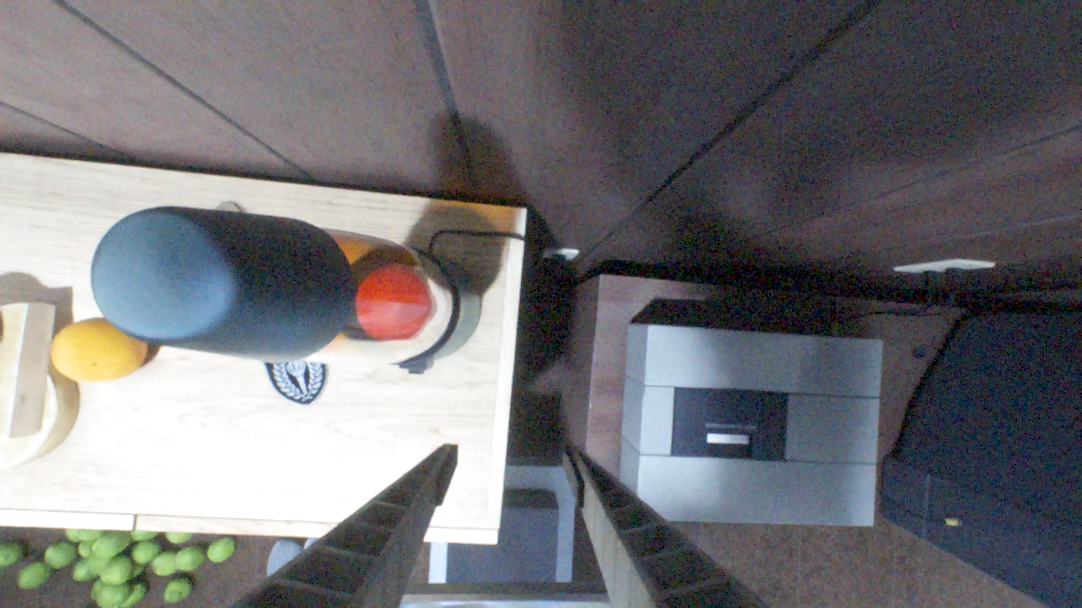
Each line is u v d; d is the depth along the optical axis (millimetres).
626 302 839
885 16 194
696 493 708
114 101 352
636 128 322
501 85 278
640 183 442
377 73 277
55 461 474
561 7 205
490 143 372
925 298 1172
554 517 1001
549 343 1326
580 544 1326
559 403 1327
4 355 424
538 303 1325
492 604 548
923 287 979
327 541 72
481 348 517
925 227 513
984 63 219
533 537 996
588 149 368
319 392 499
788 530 1386
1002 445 687
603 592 579
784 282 1090
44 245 476
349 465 502
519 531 993
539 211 589
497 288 520
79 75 313
